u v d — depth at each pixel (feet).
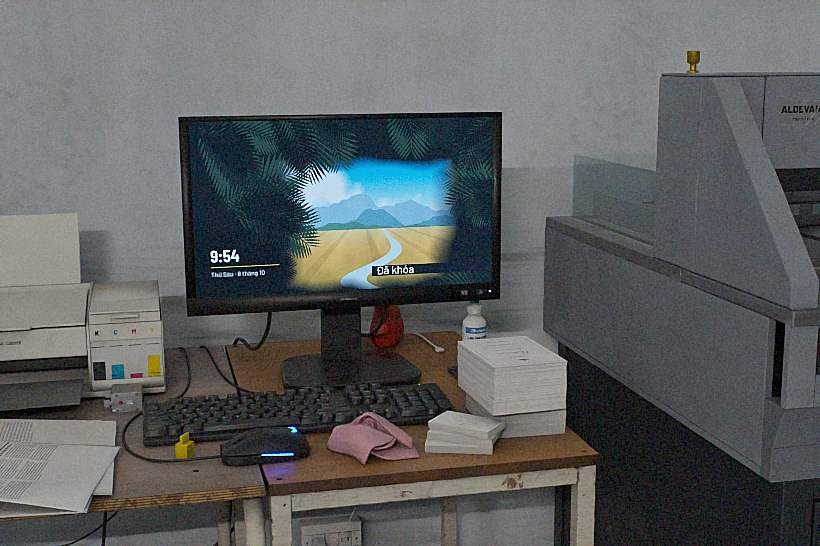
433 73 6.955
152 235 6.734
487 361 4.896
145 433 4.941
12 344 5.414
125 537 7.043
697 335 5.212
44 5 6.354
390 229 5.790
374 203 5.744
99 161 6.582
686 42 7.312
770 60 7.477
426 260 5.867
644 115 7.338
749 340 4.760
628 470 6.247
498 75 7.055
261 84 6.720
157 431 4.917
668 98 5.380
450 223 5.860
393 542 7.483
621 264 6.010
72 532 6.957
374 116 5.657
